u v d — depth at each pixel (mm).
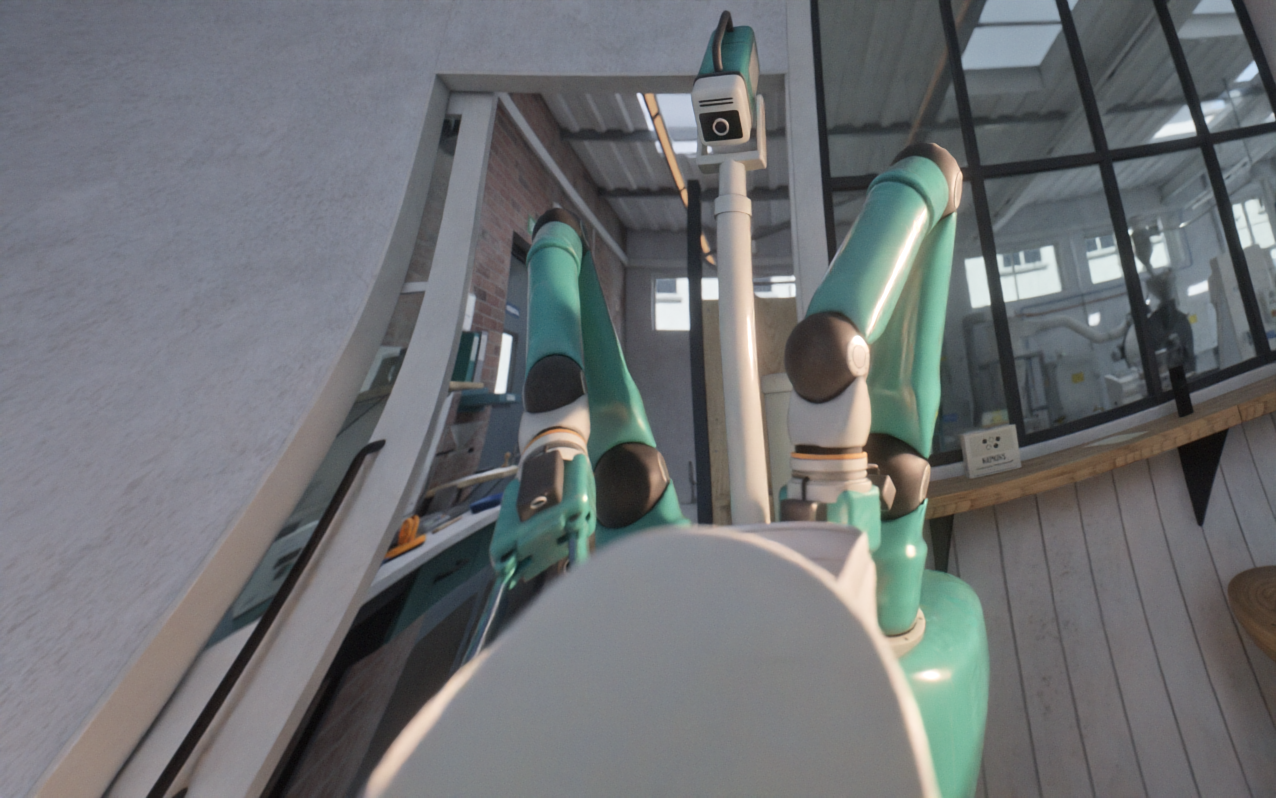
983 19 5576
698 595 159
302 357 1178
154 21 1521
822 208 1628
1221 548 1276
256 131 1399
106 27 1502
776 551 172
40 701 1007
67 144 1359
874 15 4790
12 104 1397
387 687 2870
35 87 1418
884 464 604
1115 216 1792
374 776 182
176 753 1015
